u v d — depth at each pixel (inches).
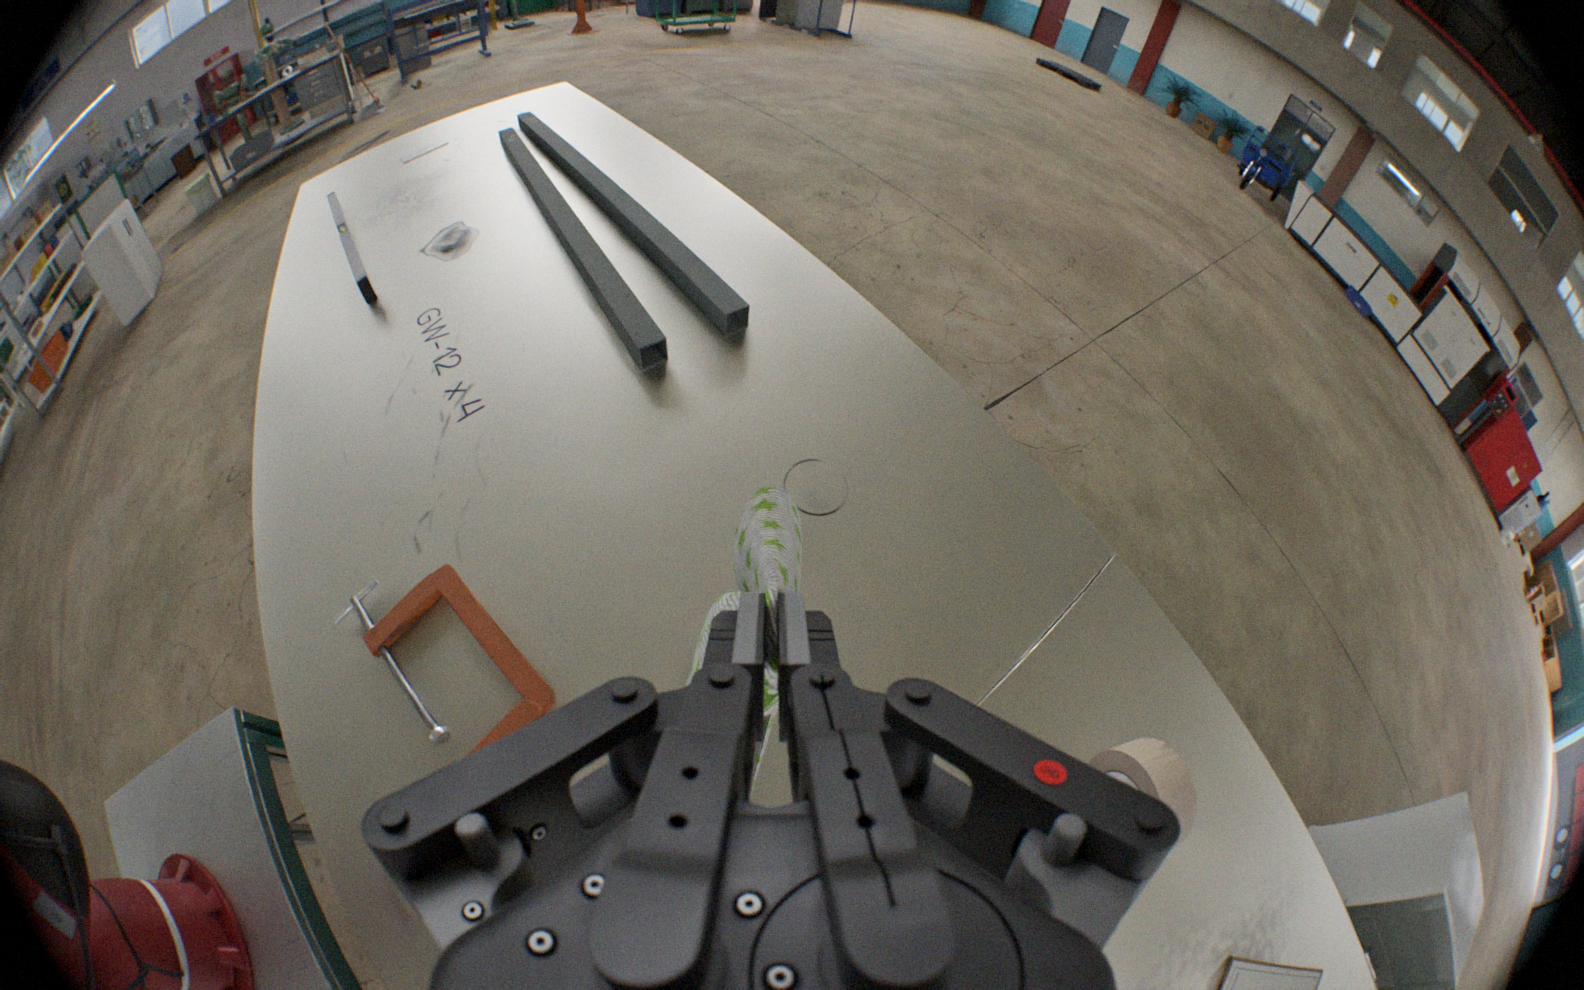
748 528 7.85
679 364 25.41
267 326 24.46
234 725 12.49
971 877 2.11
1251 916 13.15
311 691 14.70
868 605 20.10
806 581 20.32
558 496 20.86
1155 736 18.12
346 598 16.99
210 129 74.96
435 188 34.25
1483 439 117.58
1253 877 14.27
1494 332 91.64
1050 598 21.13
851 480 23.01
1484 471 120.86
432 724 14.89
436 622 17.33
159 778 9.42
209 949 5.69
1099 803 2.41
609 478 21.61
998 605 20.70
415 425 21.76
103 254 41.65
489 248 29.55
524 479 21.06
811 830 2.47
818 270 30.94
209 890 7.86
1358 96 157.22
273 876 9.95
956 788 3.56
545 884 1.98
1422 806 20.92
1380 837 24.67
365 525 18.77
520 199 33.18
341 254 28.93
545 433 22.39
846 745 2.84
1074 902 2.04
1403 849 19.78
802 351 26.86
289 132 115.94
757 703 4.19
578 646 17.85
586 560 19.60
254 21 68.79
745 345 26.61
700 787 2.49
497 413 22.66
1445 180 119.18
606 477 21.61
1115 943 13.35
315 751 13.56
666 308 27.53
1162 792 12.61
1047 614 20.71
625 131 41.10
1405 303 148.83
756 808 2.66
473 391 23.19
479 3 144.51
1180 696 19.16
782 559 6.58
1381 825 25.82
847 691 3.67
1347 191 242.91
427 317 25.68
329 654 15.66
